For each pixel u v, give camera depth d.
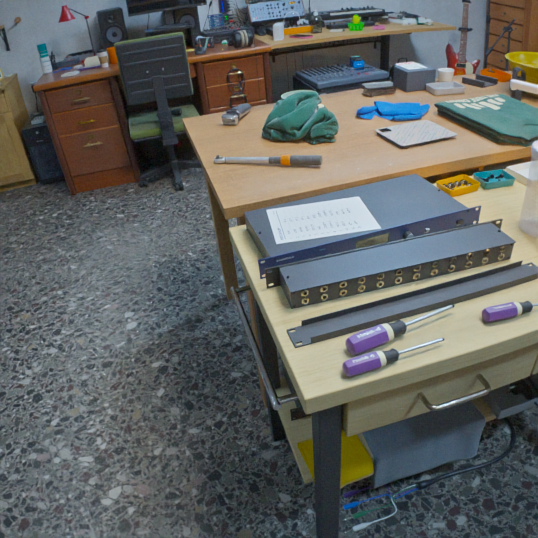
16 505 1.297
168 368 1.721
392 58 4.023
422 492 1.244
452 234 0.864
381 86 1.659
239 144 1.377
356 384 0.646
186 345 1.814
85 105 2.855
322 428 0.731
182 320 1.941
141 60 2.556
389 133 1.301
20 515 1.269
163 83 2.655
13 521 1.251
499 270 0.816
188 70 2.657
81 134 2.943
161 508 1.278
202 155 1.329
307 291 0.775
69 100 2.812
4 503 1.302
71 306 2.095
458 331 0.711
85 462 1.420
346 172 1.141
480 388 0.781
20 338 1.941
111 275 2.274
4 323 2.035
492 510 1.166
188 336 1.856
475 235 0.854
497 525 1.127
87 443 1.479
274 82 3.870
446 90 1.600
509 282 0.777
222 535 1.201
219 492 1.305
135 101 2.667
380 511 1.214
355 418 0.726
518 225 0.944
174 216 2.735
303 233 0.915
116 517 1.262
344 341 0.716
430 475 1.283
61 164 2.997
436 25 3.240
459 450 1.178
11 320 2.049
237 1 3.454
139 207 2.878
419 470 1.169
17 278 2.332
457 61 3.478
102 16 3.028
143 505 1.289
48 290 2.217
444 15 3.913
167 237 2.535
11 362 1.822
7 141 3.115
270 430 1.460
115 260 2.386
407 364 0.667
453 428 1.124
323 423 0.724
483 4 3.929
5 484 1.359
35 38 3.201
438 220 0.924
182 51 2.588
